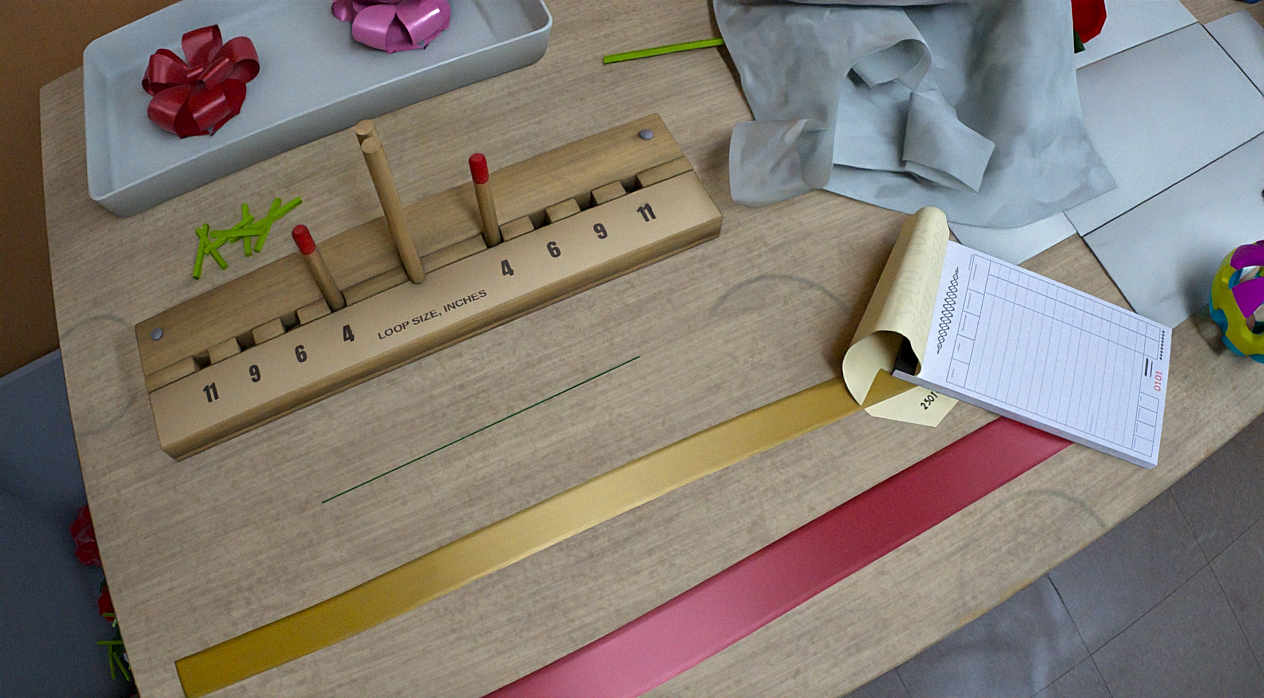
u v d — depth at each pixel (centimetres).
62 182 60.5
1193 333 55.4
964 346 53.7
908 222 55.2
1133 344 53.8
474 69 61.5
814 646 47.1
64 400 90.6
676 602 48.2
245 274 54.2
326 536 49.6
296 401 51.7
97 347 54.5
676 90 63.3
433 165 60.5
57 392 88.9
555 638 47.4
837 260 57.4
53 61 66.1
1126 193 60.1
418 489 50.9
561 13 66.7
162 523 49.6
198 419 49.9
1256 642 129.4
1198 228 58.9
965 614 47.7
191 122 61.9
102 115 61.2
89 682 93.8
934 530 49.9
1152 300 56.2
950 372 53.0
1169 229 58.7
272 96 62.9
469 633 47.4
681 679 46.4
